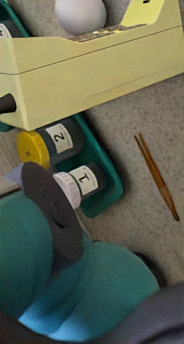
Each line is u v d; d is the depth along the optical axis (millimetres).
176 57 459
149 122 543
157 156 544
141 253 616
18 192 82
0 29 732
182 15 463
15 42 357
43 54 371
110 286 86
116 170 608
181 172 515
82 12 529
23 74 361
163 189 548
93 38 406
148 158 548
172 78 495
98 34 432
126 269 90
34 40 366
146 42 436
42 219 80
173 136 514
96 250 94
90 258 91
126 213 626
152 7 460
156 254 588
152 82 440
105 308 84
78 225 95
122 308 84
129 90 424
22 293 65
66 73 384
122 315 83
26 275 67
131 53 425
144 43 435
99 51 404
